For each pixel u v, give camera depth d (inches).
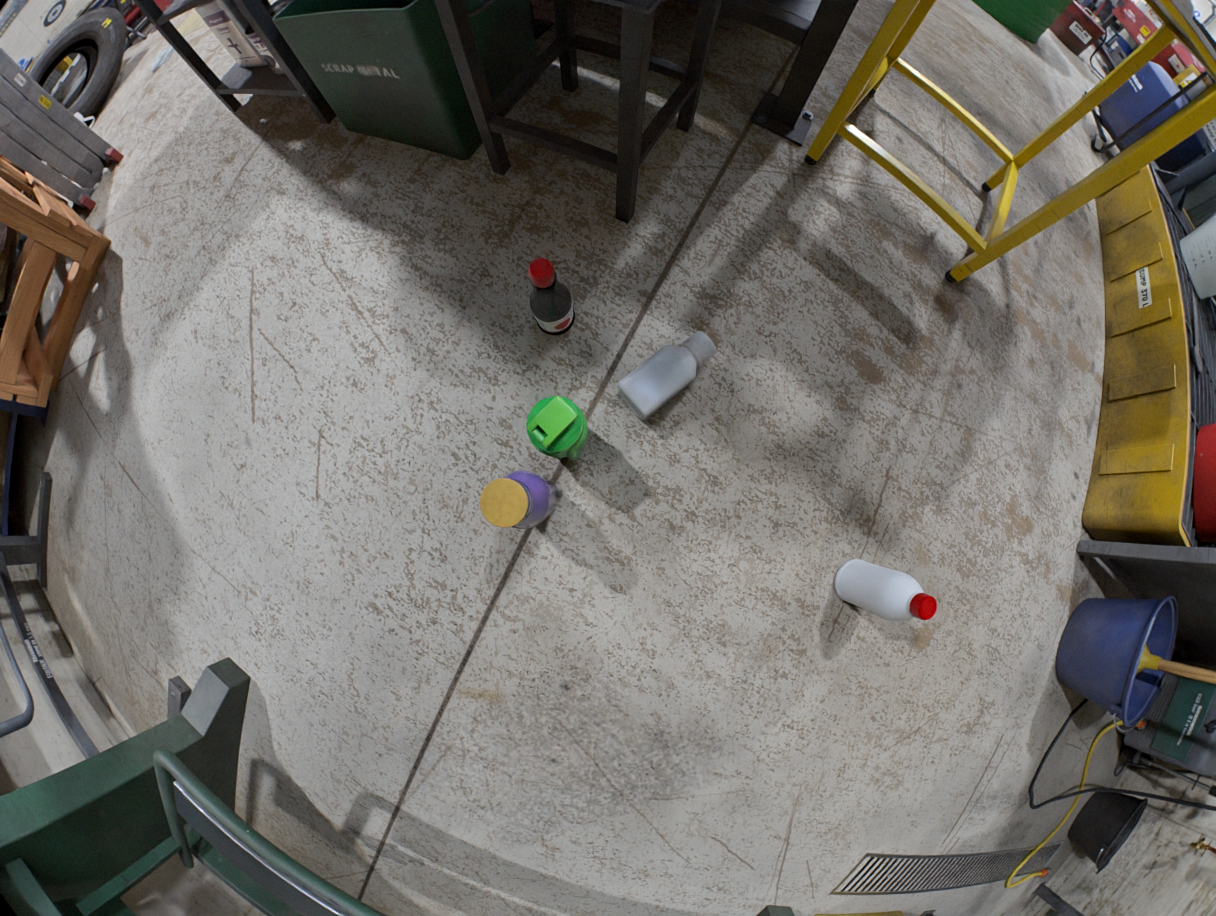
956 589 26.56
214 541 25.27
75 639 23.12
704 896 24.38
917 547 26.68
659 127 22.37
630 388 24.41
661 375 24.51
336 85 21.18
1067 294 28.81
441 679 25.29
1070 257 29.23
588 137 28.02
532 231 27.37
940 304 27.97
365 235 27.11
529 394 26.65
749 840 24.91
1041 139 19.79
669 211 27.73
